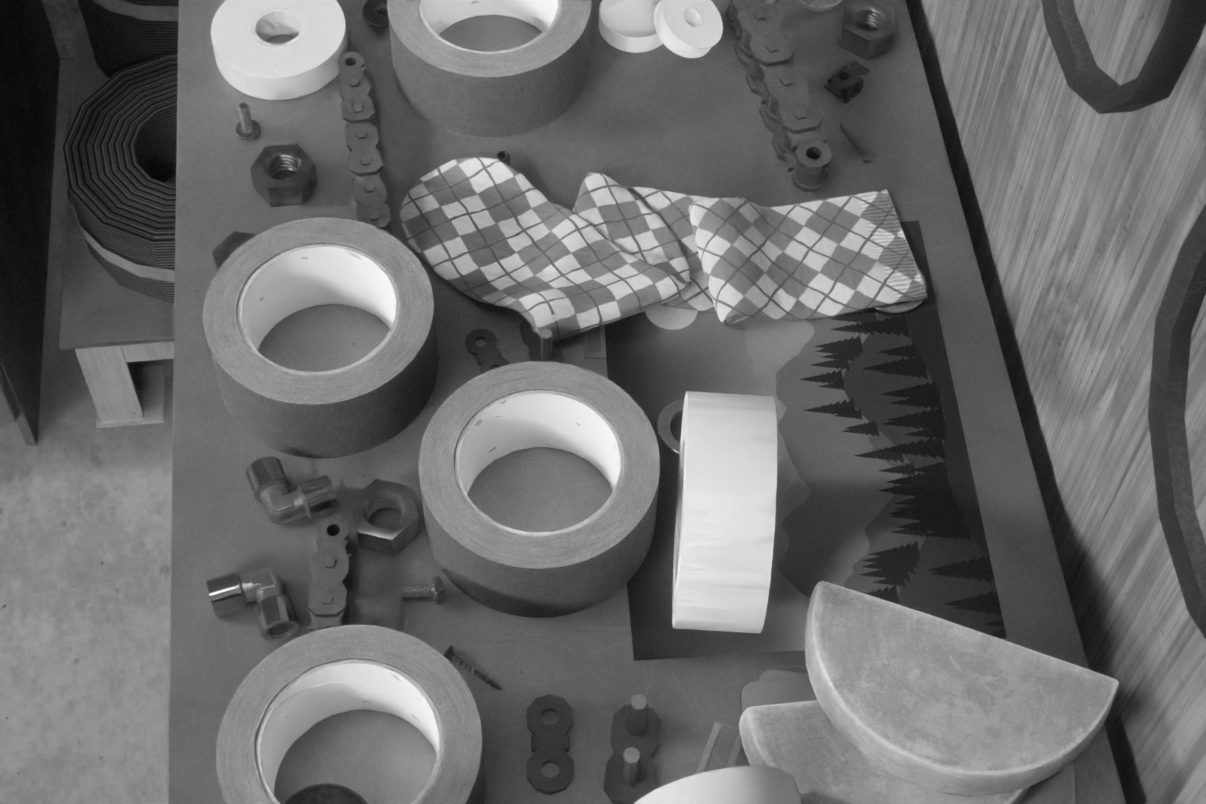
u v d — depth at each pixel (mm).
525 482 948
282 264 965
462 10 1114
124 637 1861
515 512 938
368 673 845
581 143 1071
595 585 893
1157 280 807
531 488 946
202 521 932
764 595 834
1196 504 784
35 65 2124
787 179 1060
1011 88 986
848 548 931
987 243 1052
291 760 865
